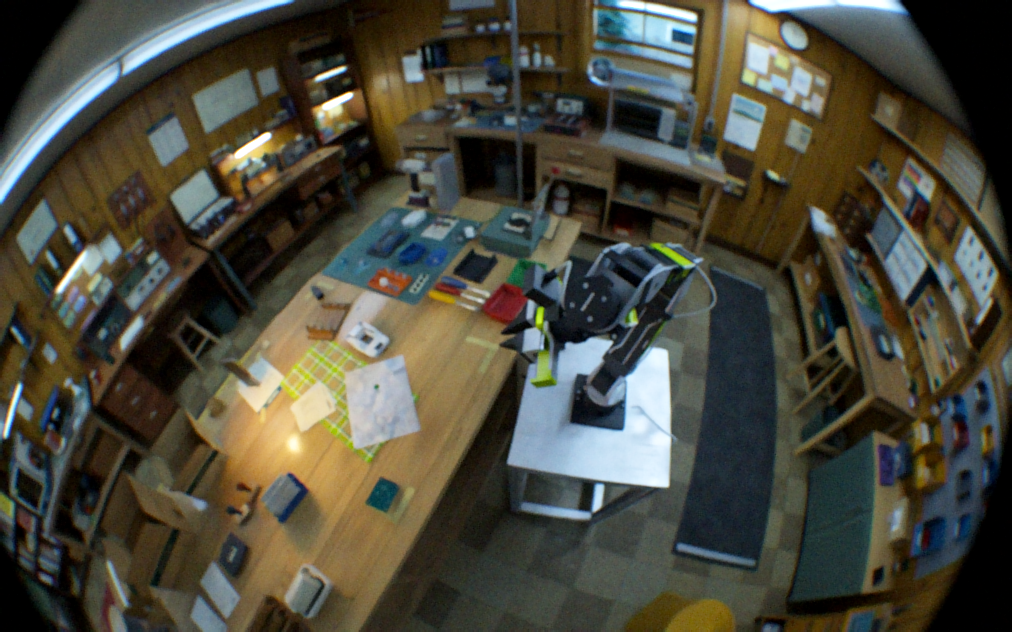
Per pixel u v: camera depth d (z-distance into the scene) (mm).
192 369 2148
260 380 951
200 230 1872
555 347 468
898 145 641
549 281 416
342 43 2390
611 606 1128
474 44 2141
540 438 791
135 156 1260
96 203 1065
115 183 1179
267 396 912
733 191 2063
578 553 1315
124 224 1399
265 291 2635
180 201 1846
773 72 1188
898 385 726
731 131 1764
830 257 1399
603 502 1454
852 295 1100
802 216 1843
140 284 1566
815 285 1718
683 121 1788
